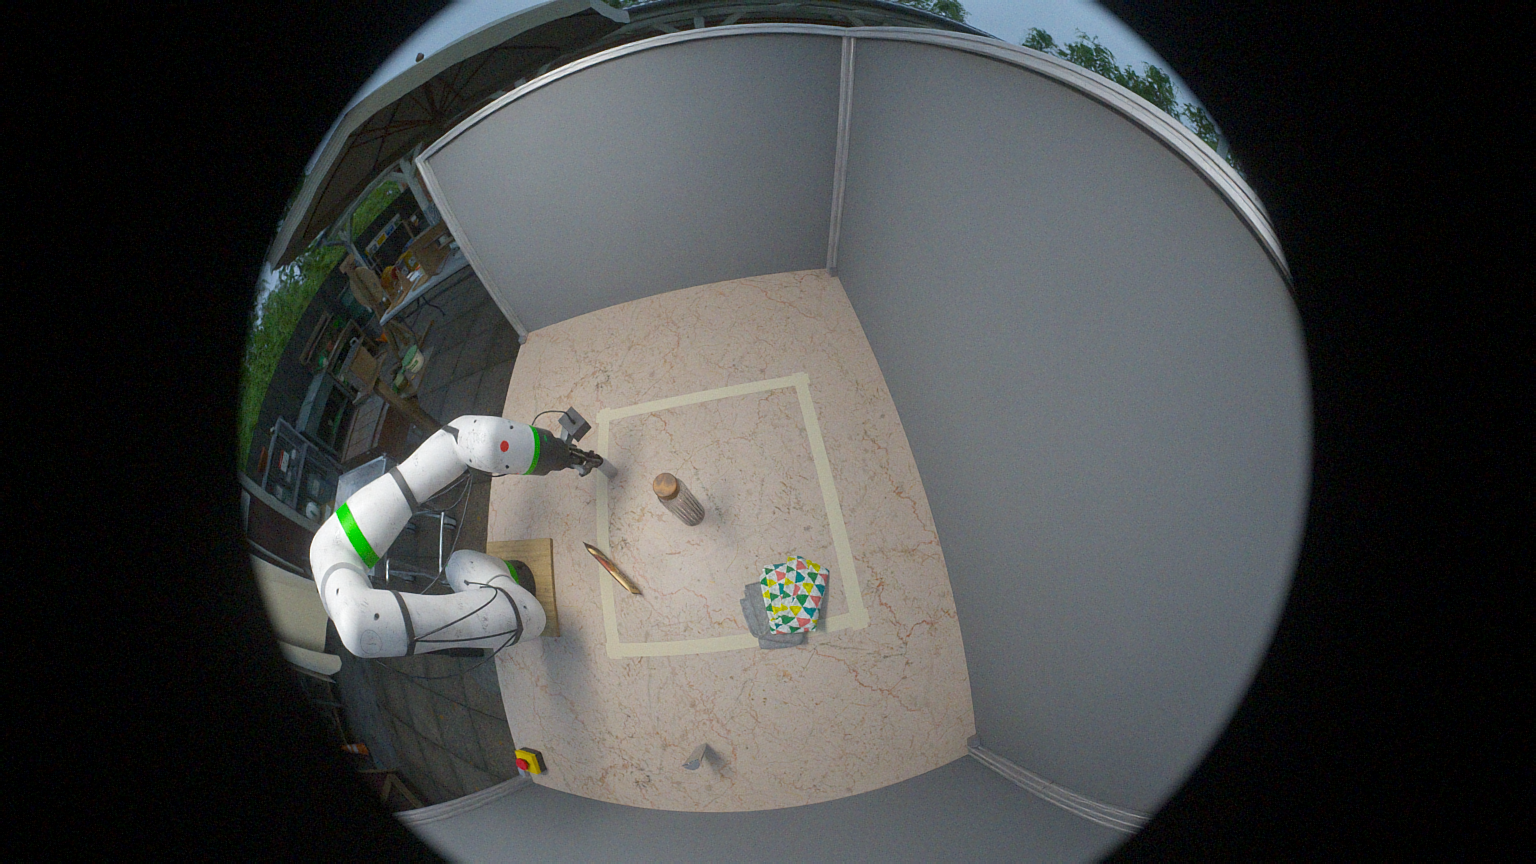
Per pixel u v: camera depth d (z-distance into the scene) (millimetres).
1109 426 278
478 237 725
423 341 2390
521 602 515
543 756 501
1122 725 150
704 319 1142
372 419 1207
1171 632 138
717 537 824
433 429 1362
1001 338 468
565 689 622
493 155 513
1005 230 377
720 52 476
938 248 570
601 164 703
